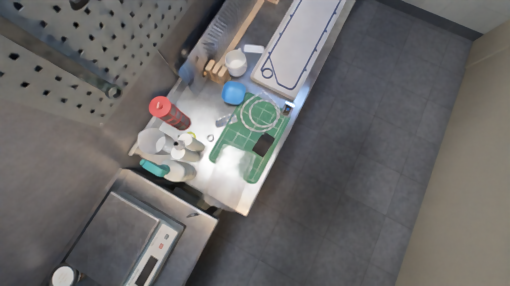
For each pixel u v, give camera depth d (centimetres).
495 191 118.9
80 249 64.3
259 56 90.9
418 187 165.8
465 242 120.5
